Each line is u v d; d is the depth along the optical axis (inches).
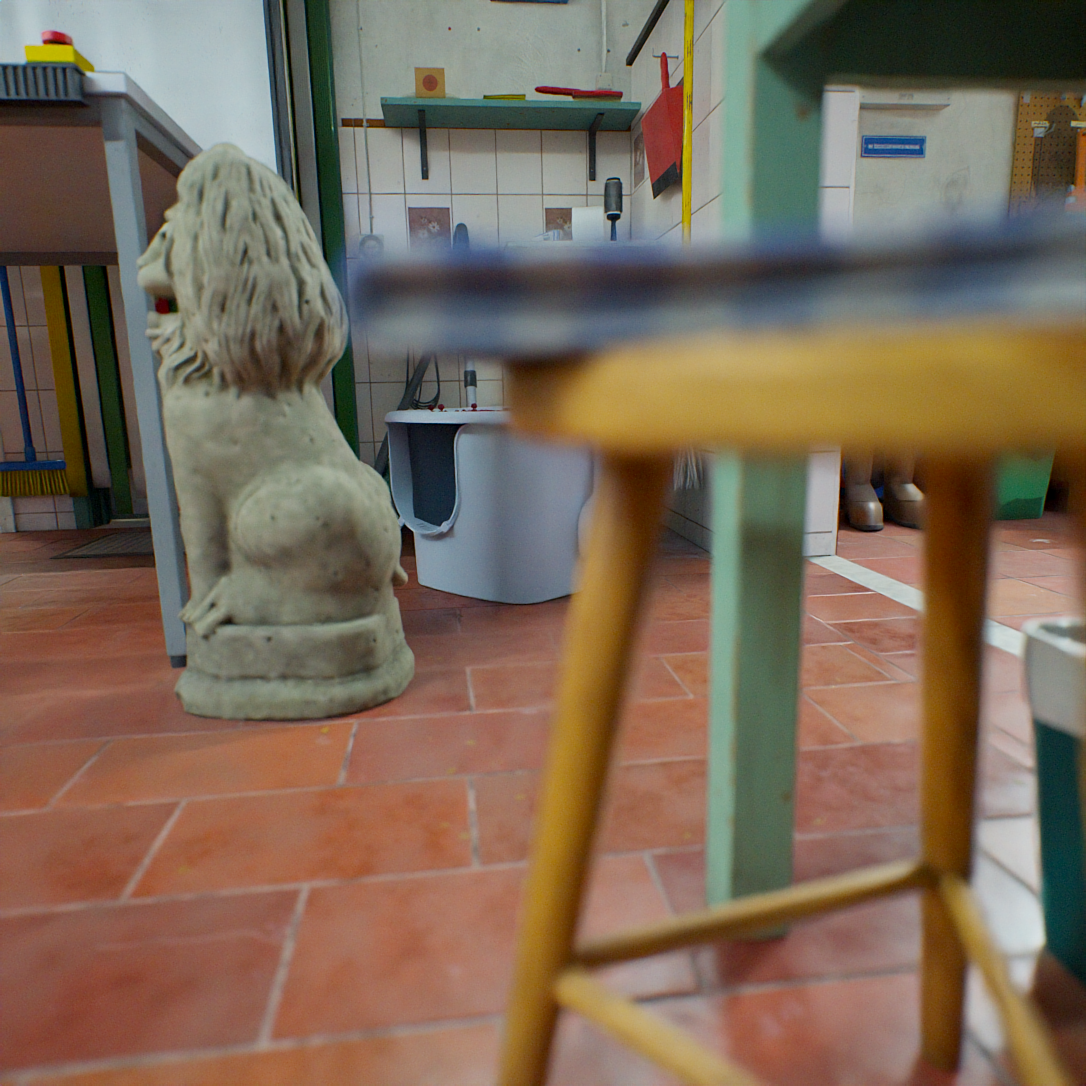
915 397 6.28
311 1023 21.10
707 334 7.62
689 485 78.91
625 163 102.85
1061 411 6.01
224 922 25.23
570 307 8.05
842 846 28.57
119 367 99.36
